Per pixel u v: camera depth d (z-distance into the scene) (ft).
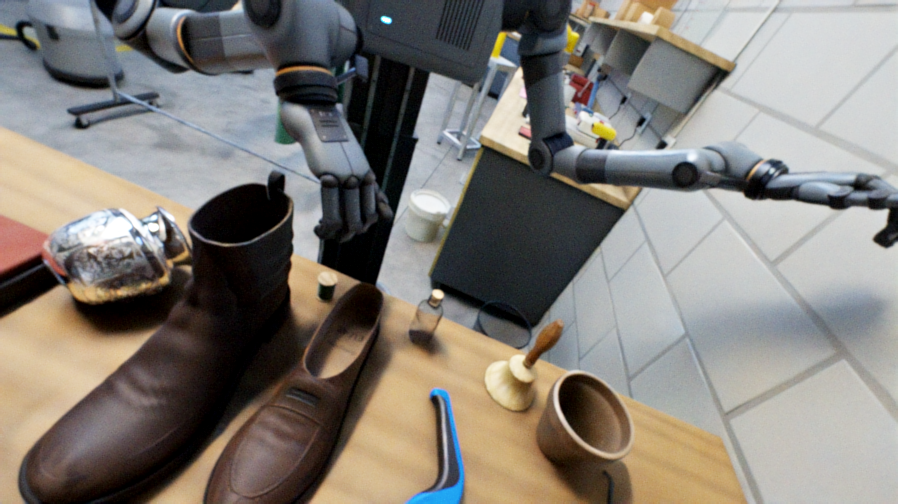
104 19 6.786
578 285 5.217
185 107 7.803
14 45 7.226
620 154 2.177
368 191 1.318
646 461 1.747
